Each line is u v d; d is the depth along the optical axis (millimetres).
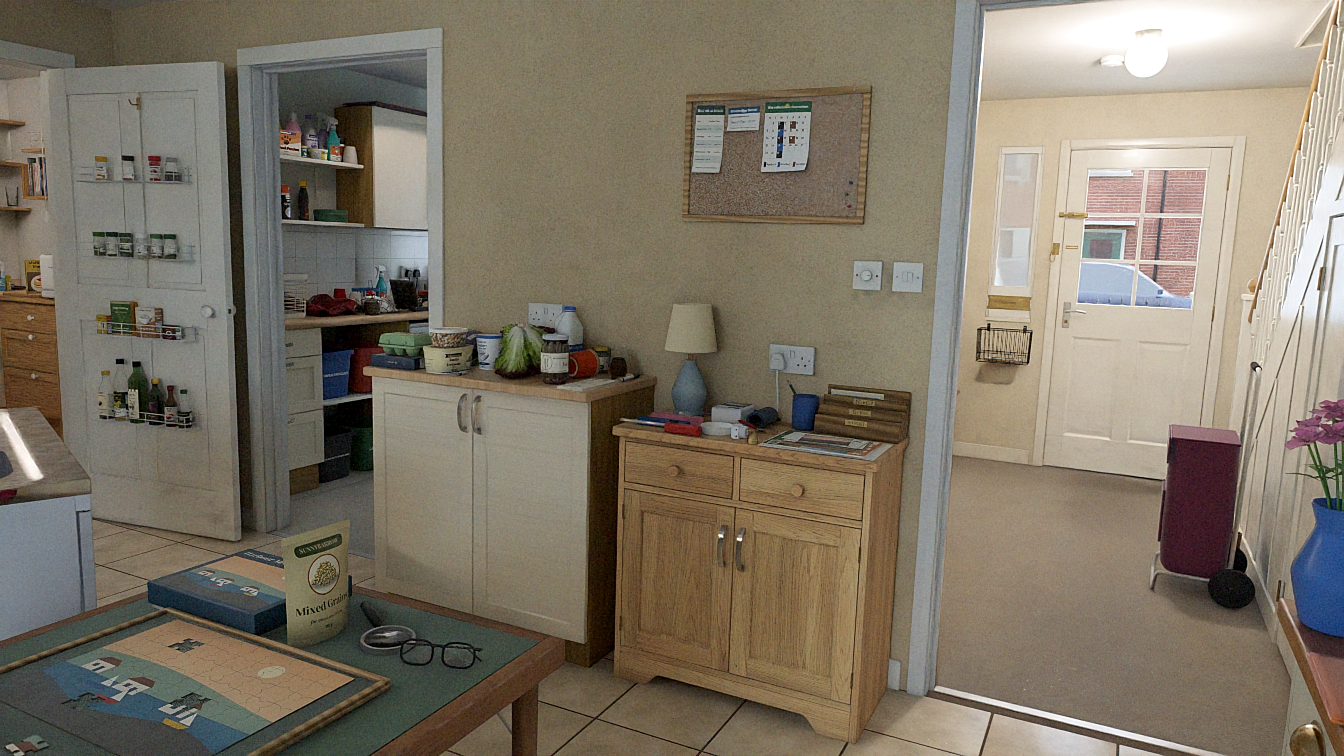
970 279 5891
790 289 2775
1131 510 4837
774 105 2722
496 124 3211
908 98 2552
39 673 1268
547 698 2632
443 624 1500
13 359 5721
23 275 6308
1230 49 4169
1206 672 2937
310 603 1398
